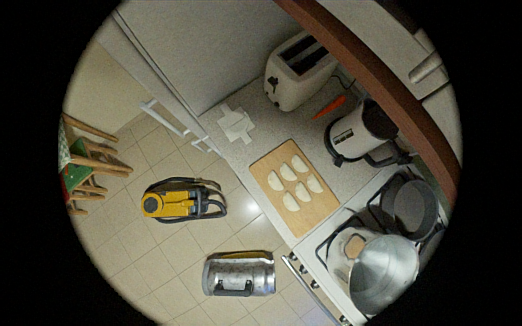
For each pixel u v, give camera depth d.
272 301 1.314
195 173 1.534
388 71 0.198
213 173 1.537
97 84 1.065
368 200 0.647
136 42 0.325
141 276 1.325
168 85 0.486
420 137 0.186
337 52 0.219
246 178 0.635
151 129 1.615
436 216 0.529
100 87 1.100
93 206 1.439
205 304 1.294
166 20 0.318
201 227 1.436
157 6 0.282
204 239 1.415
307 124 0.686
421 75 0.119
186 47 0.406
